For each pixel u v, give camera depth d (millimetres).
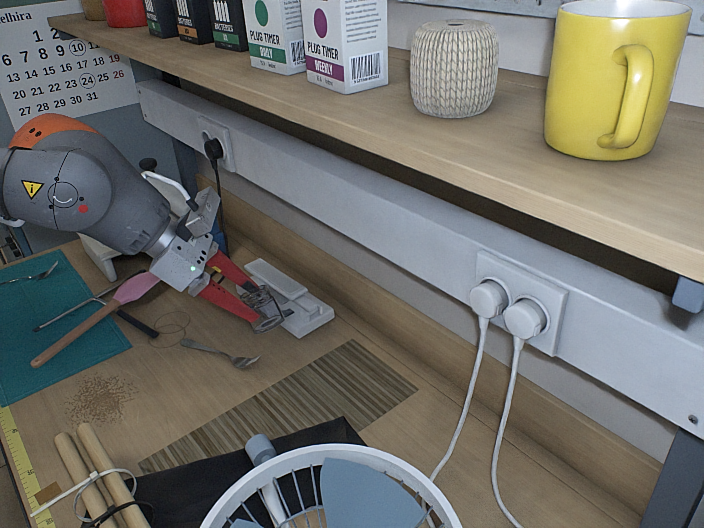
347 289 1049
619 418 702
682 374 482
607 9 399
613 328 520
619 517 691
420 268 716
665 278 583
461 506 714
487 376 821
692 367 472
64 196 639
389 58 680
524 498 719
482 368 823
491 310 591
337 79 556
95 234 718
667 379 495
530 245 608
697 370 469
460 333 889
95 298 1125
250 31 651
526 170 381
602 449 697
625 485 690
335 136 500
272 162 920
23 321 1093
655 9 383
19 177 619
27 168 620
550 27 577
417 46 463
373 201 740
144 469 785
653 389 511
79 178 642
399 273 958
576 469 748
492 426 820
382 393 886
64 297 1156
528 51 607
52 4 1228
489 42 450
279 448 797
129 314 1097
